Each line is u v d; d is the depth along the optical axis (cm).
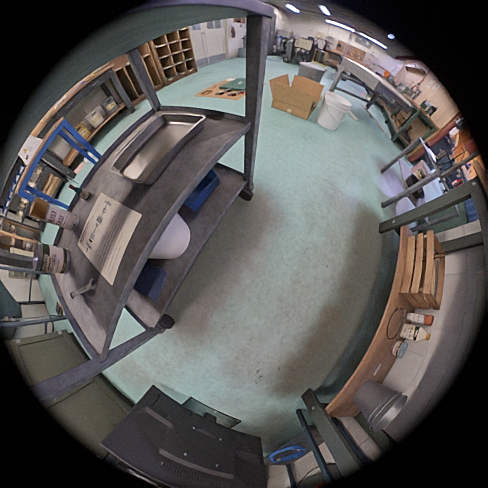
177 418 37.3
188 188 29.8
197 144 35.5
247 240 78.5
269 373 61.1
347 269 73.7
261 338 66.6
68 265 27.4
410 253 48.6
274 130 99.7
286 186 86.0
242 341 66.4
